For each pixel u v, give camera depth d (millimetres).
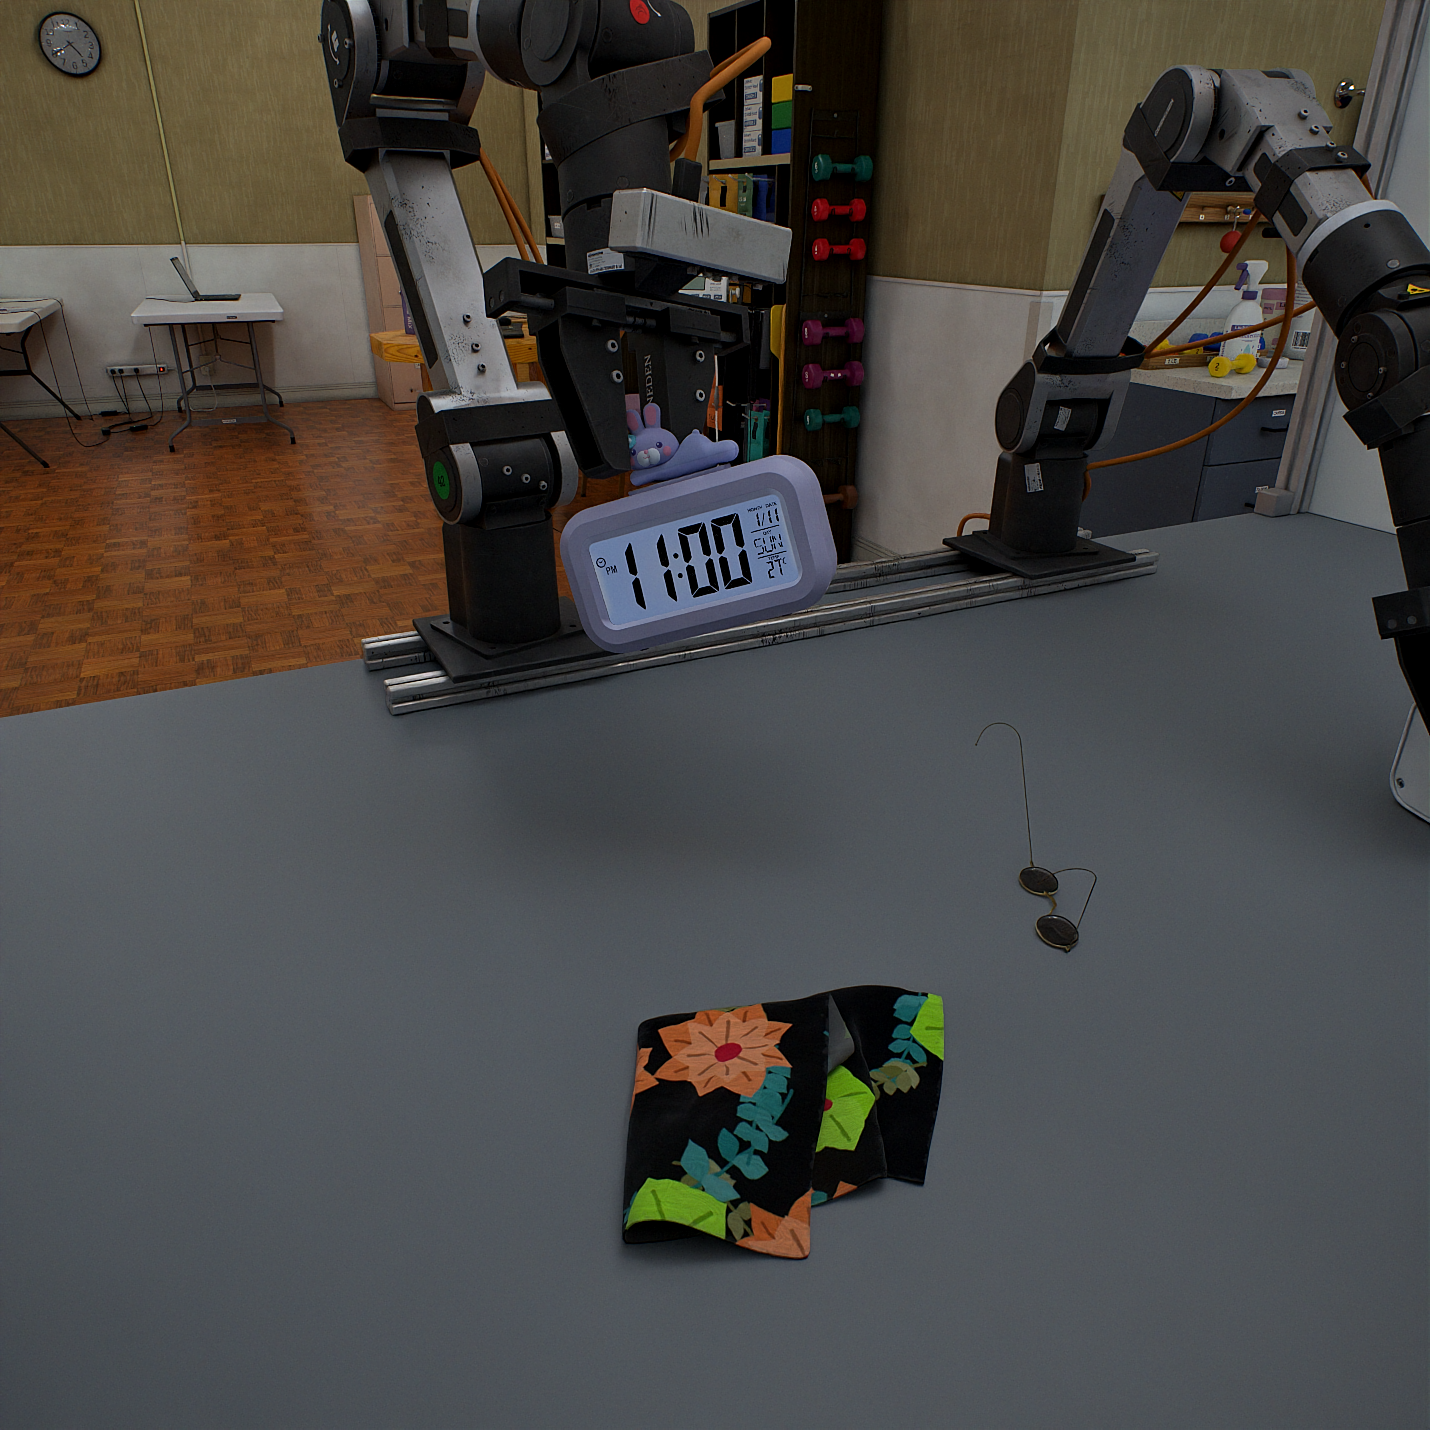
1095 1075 433
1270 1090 426
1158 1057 442
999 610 940
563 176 532
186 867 568
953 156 3205
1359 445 1184
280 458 5817
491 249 7057
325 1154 395
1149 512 2941
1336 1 3005
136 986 481
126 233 6744
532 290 523
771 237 506
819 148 3417
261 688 781
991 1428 307
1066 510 980
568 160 527
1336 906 539
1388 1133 406
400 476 5430
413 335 4419
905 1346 329
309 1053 443
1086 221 2940
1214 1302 343
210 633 3401
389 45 672
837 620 887
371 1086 426
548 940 512
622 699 766
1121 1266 354
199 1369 322
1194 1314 339
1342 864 574
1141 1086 427
